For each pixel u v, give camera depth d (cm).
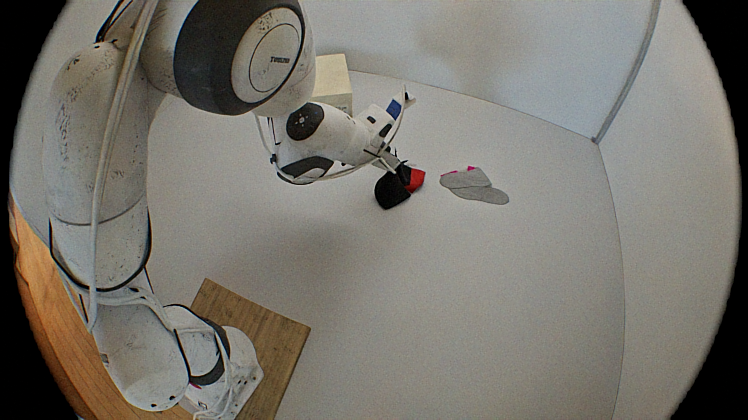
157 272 62.2
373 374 52.7
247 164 84.6
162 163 85.2
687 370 19.2
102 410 71.7
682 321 30.7
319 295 62.6
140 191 17.1
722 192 23.8
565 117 97.9
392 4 88.1
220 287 60.1
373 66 112.4
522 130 98.0
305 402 48.3
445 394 49.9
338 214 75.1
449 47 95.3
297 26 16.7
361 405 48.6
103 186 12.3
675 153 46.5
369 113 57.4
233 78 14.7
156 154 87.9
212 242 68.8
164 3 11.8
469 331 58.0
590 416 41.3
